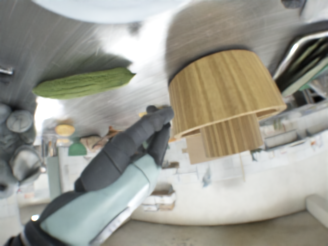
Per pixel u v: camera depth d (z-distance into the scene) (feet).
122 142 0.312
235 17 0.416
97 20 0.178
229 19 0.427
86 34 0.401
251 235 5.225
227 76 0.546
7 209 3.348
